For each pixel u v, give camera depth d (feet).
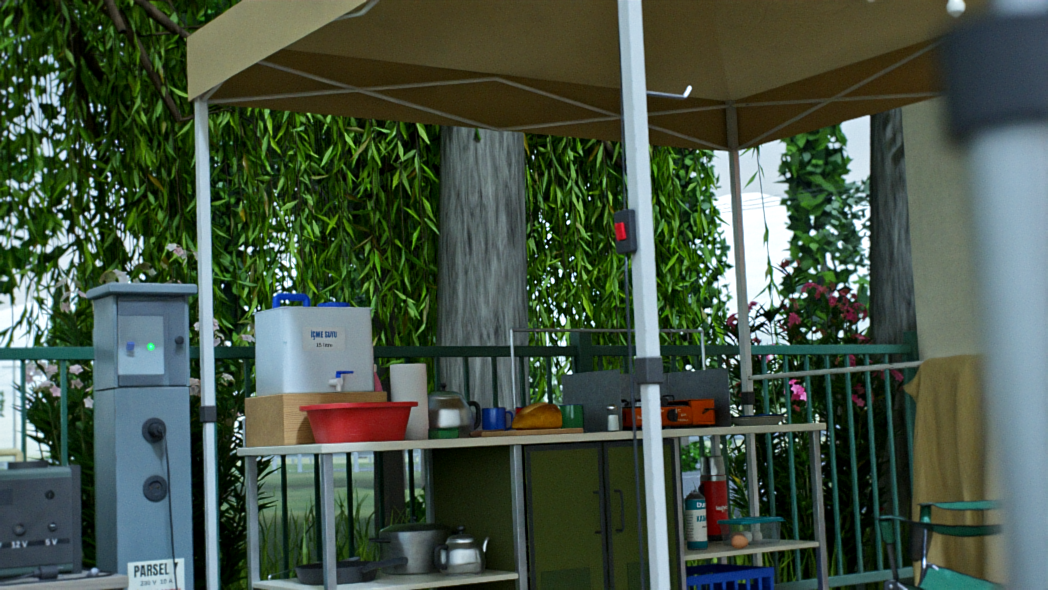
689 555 15.524
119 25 21.917
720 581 16.177
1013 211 1.224
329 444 13.275
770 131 18.207
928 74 16.325
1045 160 1.214
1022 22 1.211
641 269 8.871
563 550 14.563
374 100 16.103
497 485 14.770
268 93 15.412
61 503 12.806
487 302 23.541
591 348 18.451
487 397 23.344
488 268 23.615
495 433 14.852
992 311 1.240
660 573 8.706
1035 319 1.207
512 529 14.531
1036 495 1.200
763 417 16.583
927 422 16.016
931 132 21.598
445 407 15.365
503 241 23.748
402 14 15.272
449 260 23.837
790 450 20.221
